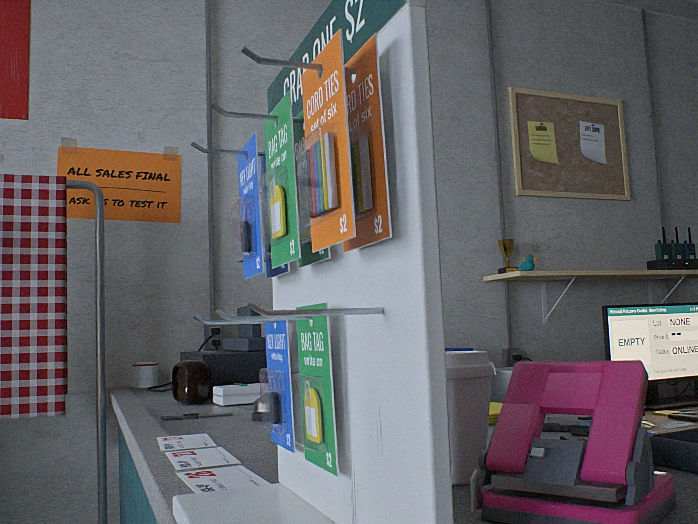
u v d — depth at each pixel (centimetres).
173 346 224.4
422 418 34.7
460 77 278.5
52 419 208.3
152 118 229.8
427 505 34.2
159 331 223.3
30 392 178.2
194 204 232.1
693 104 328.6
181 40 236.4
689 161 323.2
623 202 304.4
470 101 279.1
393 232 37.9
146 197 226.1
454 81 277.2
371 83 37.8
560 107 295.1
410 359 36.0
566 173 292.3
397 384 37.5
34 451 205.4
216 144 237.2
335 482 46.8
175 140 231.9
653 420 234.0
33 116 215.6
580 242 292.7
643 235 306.8
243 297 235.0
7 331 177.6
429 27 275.5
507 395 56.6
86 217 218.3
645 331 267.4
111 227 221.1
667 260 286.0
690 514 50.9
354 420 43.5
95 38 225.4
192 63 237.0
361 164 38.1
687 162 322.6
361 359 42.3
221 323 55.1
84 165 219.7
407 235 36.3
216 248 233.3
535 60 294.3
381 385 39.5
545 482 49.1
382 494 39.4
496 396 240.1
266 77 246.8
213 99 238.5
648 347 267.1
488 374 64.8
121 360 217.8
